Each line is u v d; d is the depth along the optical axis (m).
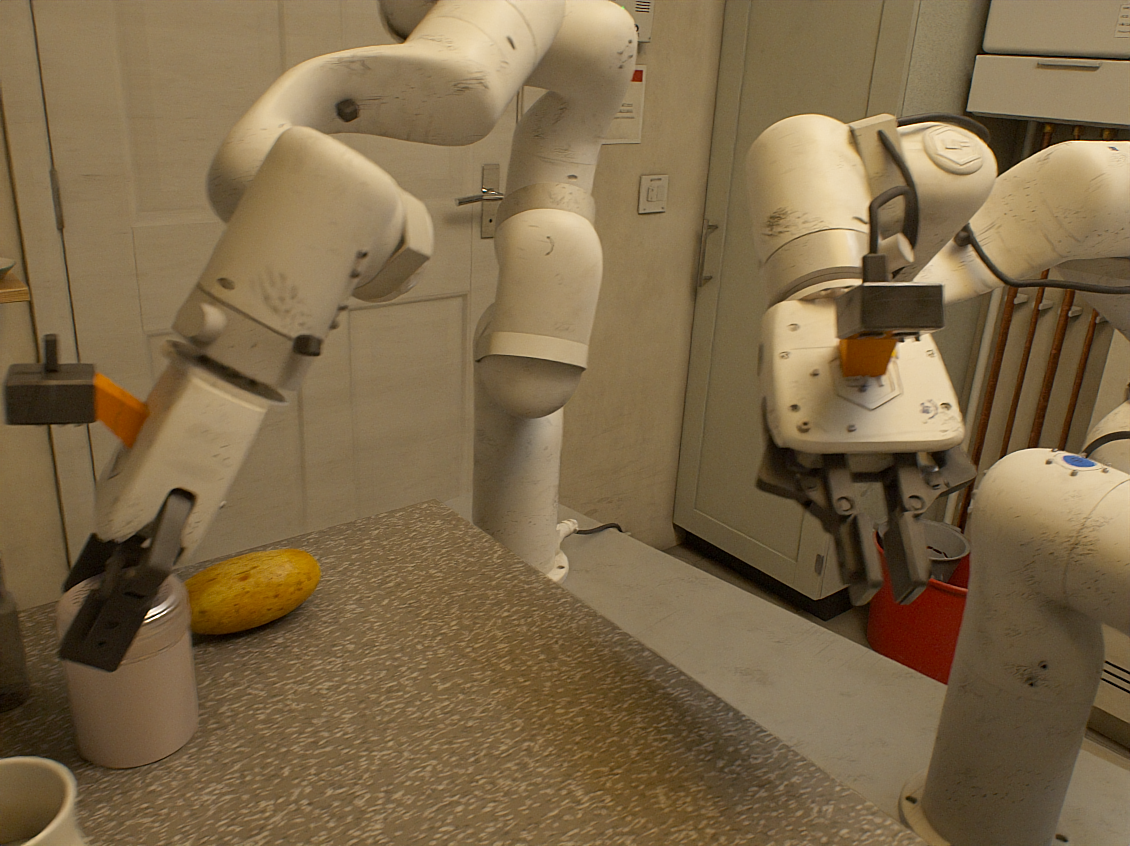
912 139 0.611
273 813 0.533
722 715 0.632
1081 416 2.284
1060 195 0.687
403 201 0.572
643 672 0.672
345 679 0.648
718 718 0.629
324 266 0.517
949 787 0.726
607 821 0.540
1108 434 0.677
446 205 1.963
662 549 2.747
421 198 1.934
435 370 2.076
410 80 0.658
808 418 0.516
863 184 0.599
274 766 0.567
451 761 0.579
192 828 0.520
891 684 0.935
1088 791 0.809
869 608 2.359
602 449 2.466
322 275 0.518
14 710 0.602
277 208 0.506
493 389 0.909
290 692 0.632
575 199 0.877
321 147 0.506
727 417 2.502
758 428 2.425
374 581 0.766
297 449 1.937
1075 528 0.614
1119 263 0.769
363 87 0.655
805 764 0.592
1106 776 0.827
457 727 0.608
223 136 1.651
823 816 0.552
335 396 1.940
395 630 0.704
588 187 0.937
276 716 0.609
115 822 0.521
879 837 0.539
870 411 0.520
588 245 0.871
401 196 0.573
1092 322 2.164
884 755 0.838
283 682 0.641
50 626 0.687
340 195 0.509
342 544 0.819
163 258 1.649
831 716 0.884
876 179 0.599
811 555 2.357
